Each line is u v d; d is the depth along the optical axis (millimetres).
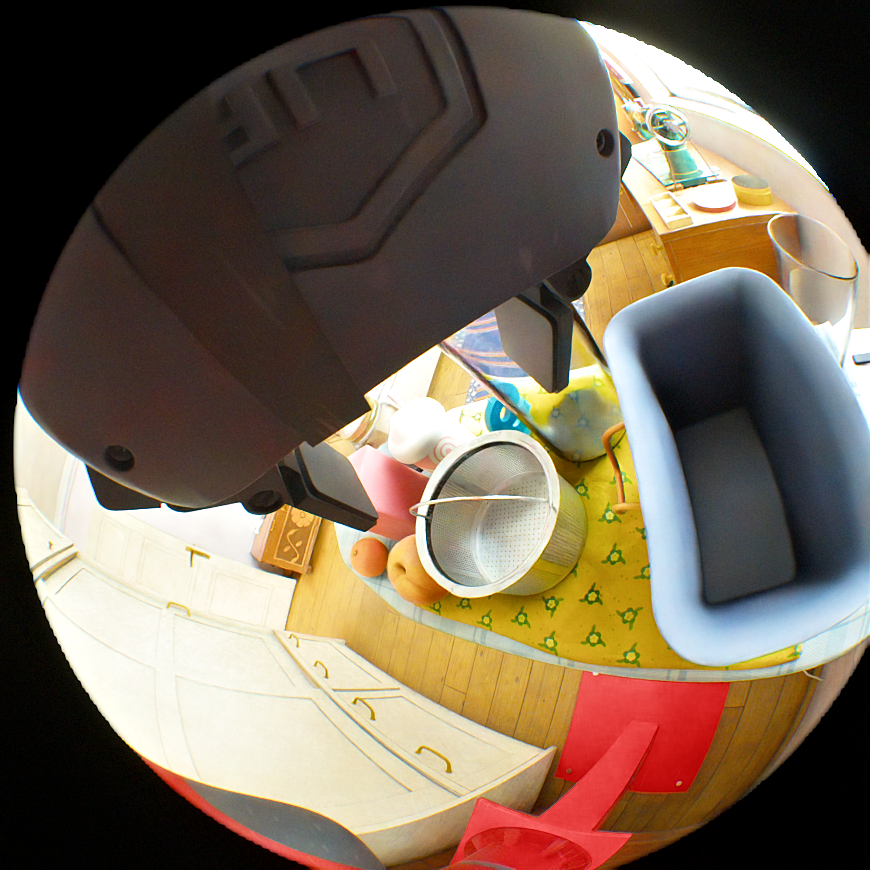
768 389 150
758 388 169
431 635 1342
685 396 217
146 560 1494
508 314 97
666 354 191
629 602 219
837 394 71
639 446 141
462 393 2055
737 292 135
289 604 2398
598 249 1808
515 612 282
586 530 273
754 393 181
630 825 329
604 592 238
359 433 408
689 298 155
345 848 57
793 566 131
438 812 348
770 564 148
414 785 459
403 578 307
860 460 55
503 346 120
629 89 666
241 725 459
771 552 151
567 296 76
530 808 589
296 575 2557
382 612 1622
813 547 102
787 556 139
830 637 74
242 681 698
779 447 152
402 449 332
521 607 281
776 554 147
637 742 482
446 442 343
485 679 1065
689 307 158
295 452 80
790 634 56
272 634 1373
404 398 2069
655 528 119
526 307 84
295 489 74
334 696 879
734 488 194
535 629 260
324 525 2558
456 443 353
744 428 204
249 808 54
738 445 204
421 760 589
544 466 239
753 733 325
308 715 688
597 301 1605
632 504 142
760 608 92
